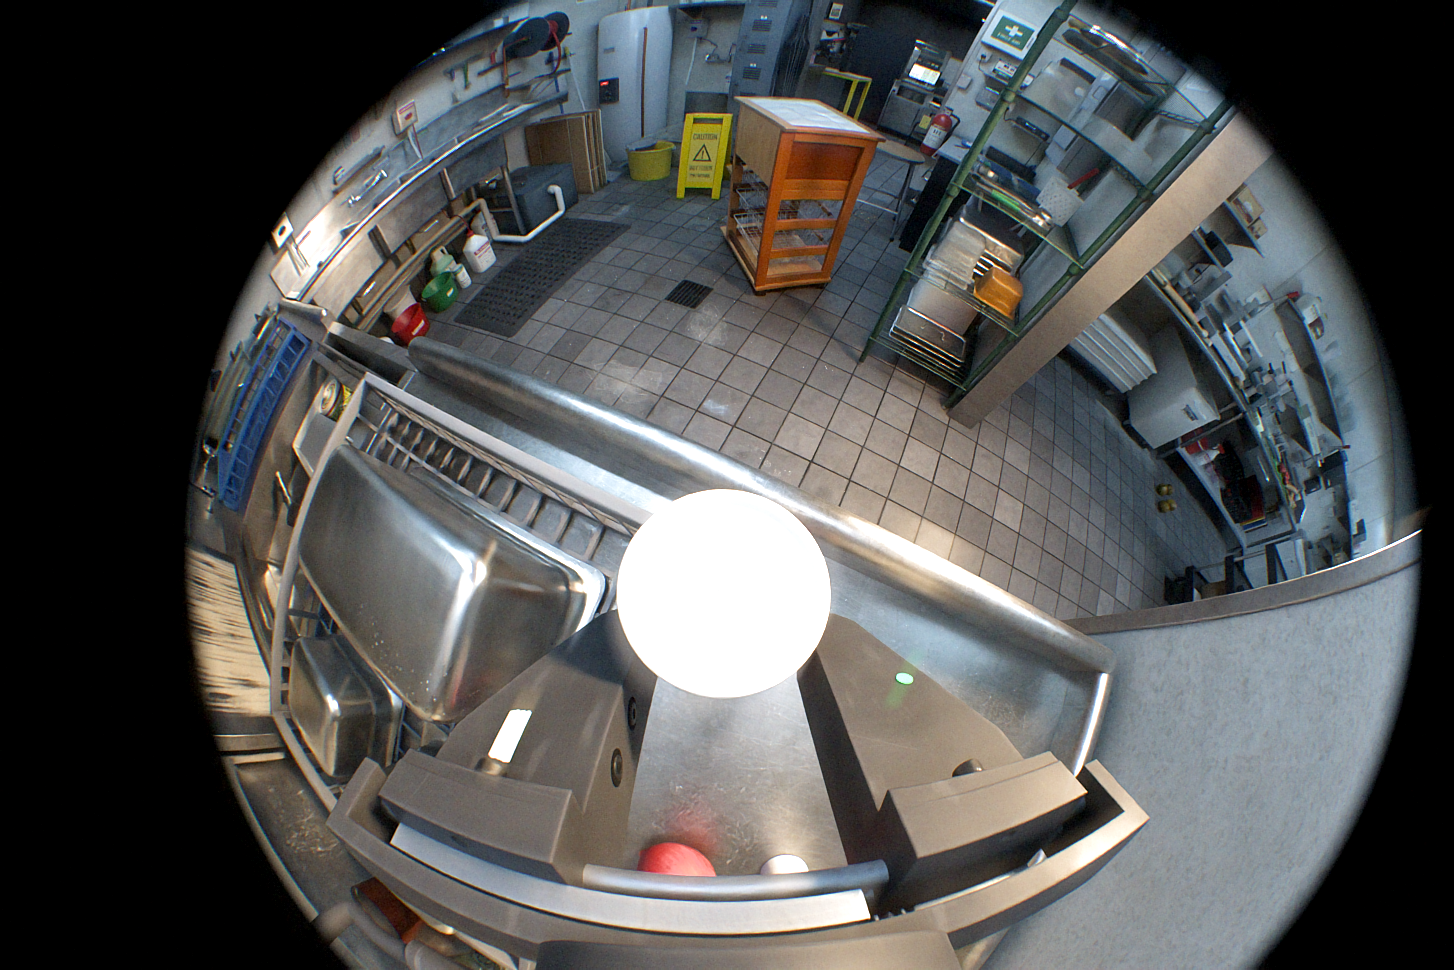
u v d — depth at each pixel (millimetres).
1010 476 1581
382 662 136
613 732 64
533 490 332
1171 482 2004
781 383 1447
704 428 1342
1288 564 1592
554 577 267
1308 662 104
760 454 1361
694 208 1650
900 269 1794
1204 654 250
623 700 74
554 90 766
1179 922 90
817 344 1529
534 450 341
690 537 86
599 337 1346
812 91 1541
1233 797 131
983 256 1038
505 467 296
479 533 221
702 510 89
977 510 1497
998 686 384
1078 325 870
